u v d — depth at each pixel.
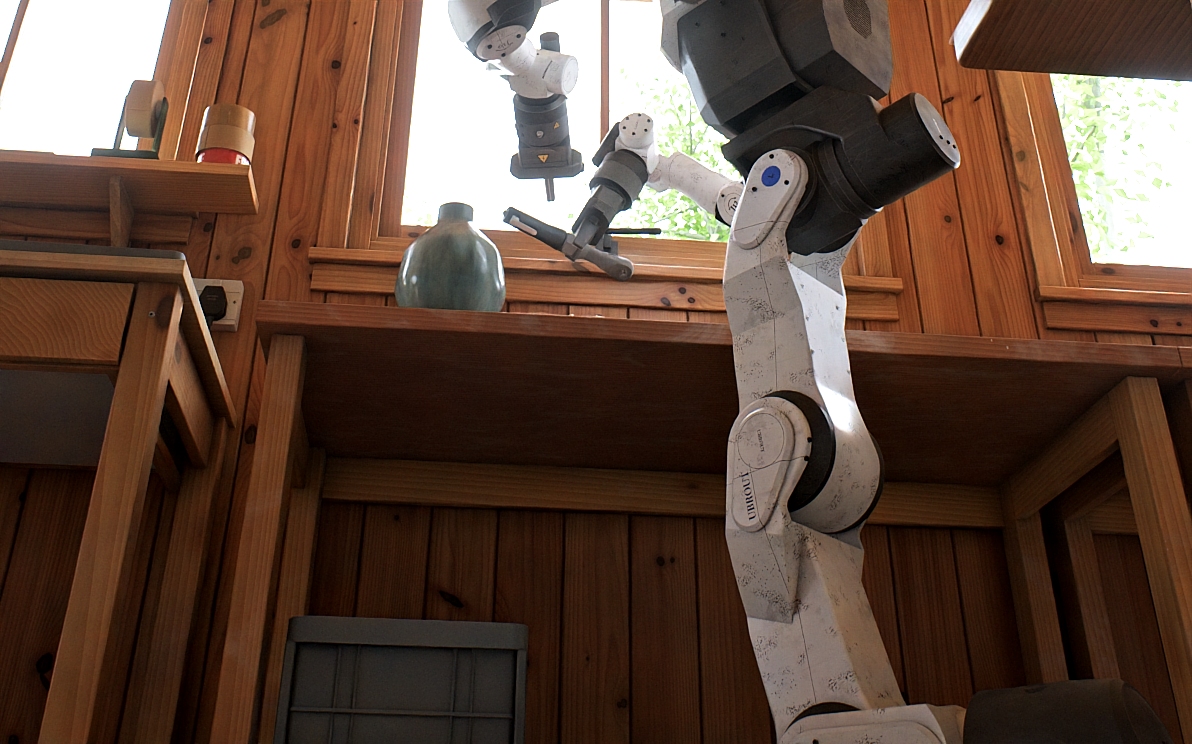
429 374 2.004
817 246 1.839
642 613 2.260
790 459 1.586
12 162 2.433
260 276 2.546
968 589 2.328
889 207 2.750
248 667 1.640
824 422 1.613
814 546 1.568
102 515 1.689
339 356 1.952
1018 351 1.924
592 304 2.565
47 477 2.303
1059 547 2.331
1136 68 1.113
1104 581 2.356
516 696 1.663
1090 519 2.376
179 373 1.998
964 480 2.375
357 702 1.654
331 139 2.716
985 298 2.651
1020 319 2.631
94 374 1.882
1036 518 2.319
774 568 1.553
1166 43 1.083
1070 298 2.639
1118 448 2.009
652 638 2.238
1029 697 1.342
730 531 1.595
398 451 2.298
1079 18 1.057
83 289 1.847
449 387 2.046
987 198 2.783
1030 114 2.937
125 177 2.471
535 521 2.331
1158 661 2.287
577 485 2.333
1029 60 1.106
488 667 1.689
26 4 2.917
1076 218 2.831
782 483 1.579
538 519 2.333
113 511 1.693
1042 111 2.949
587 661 2.209
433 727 1.645
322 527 2.294
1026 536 2.299
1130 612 2.329
